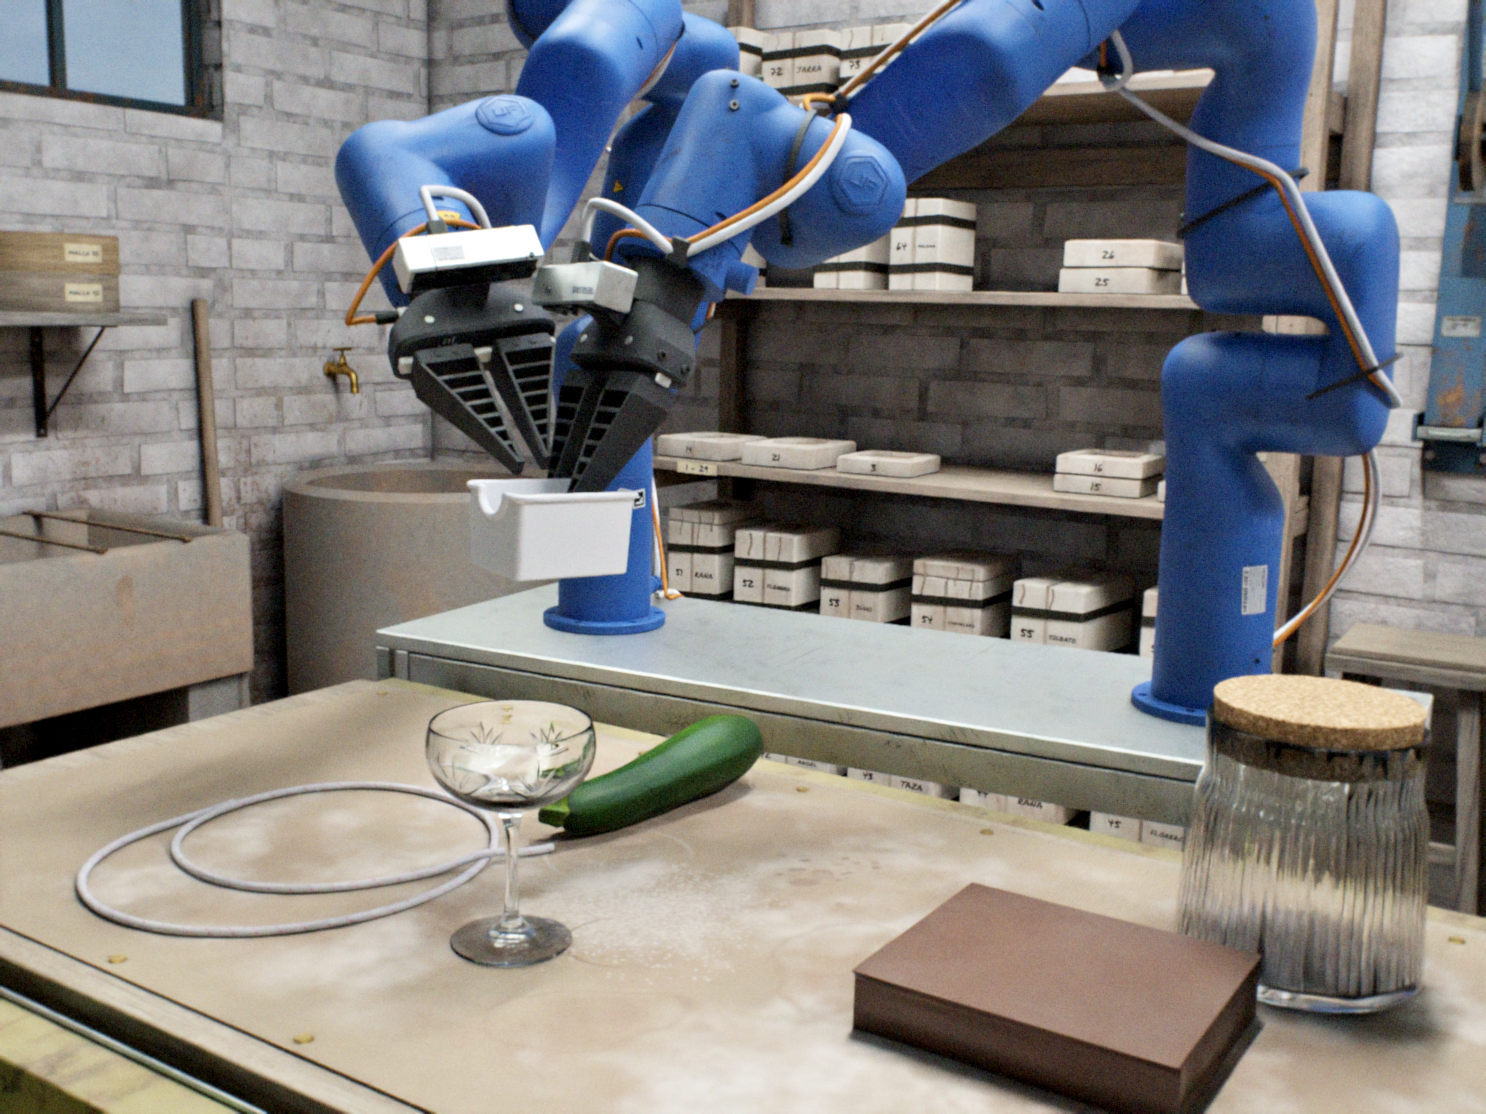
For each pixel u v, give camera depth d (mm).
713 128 924
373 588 3298
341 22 3654
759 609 1614
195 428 3436
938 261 2831
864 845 975
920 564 2925
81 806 1012
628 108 3579
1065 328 3046
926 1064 695
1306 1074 694
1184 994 702
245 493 3574
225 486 3523
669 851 956
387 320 957
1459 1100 674
